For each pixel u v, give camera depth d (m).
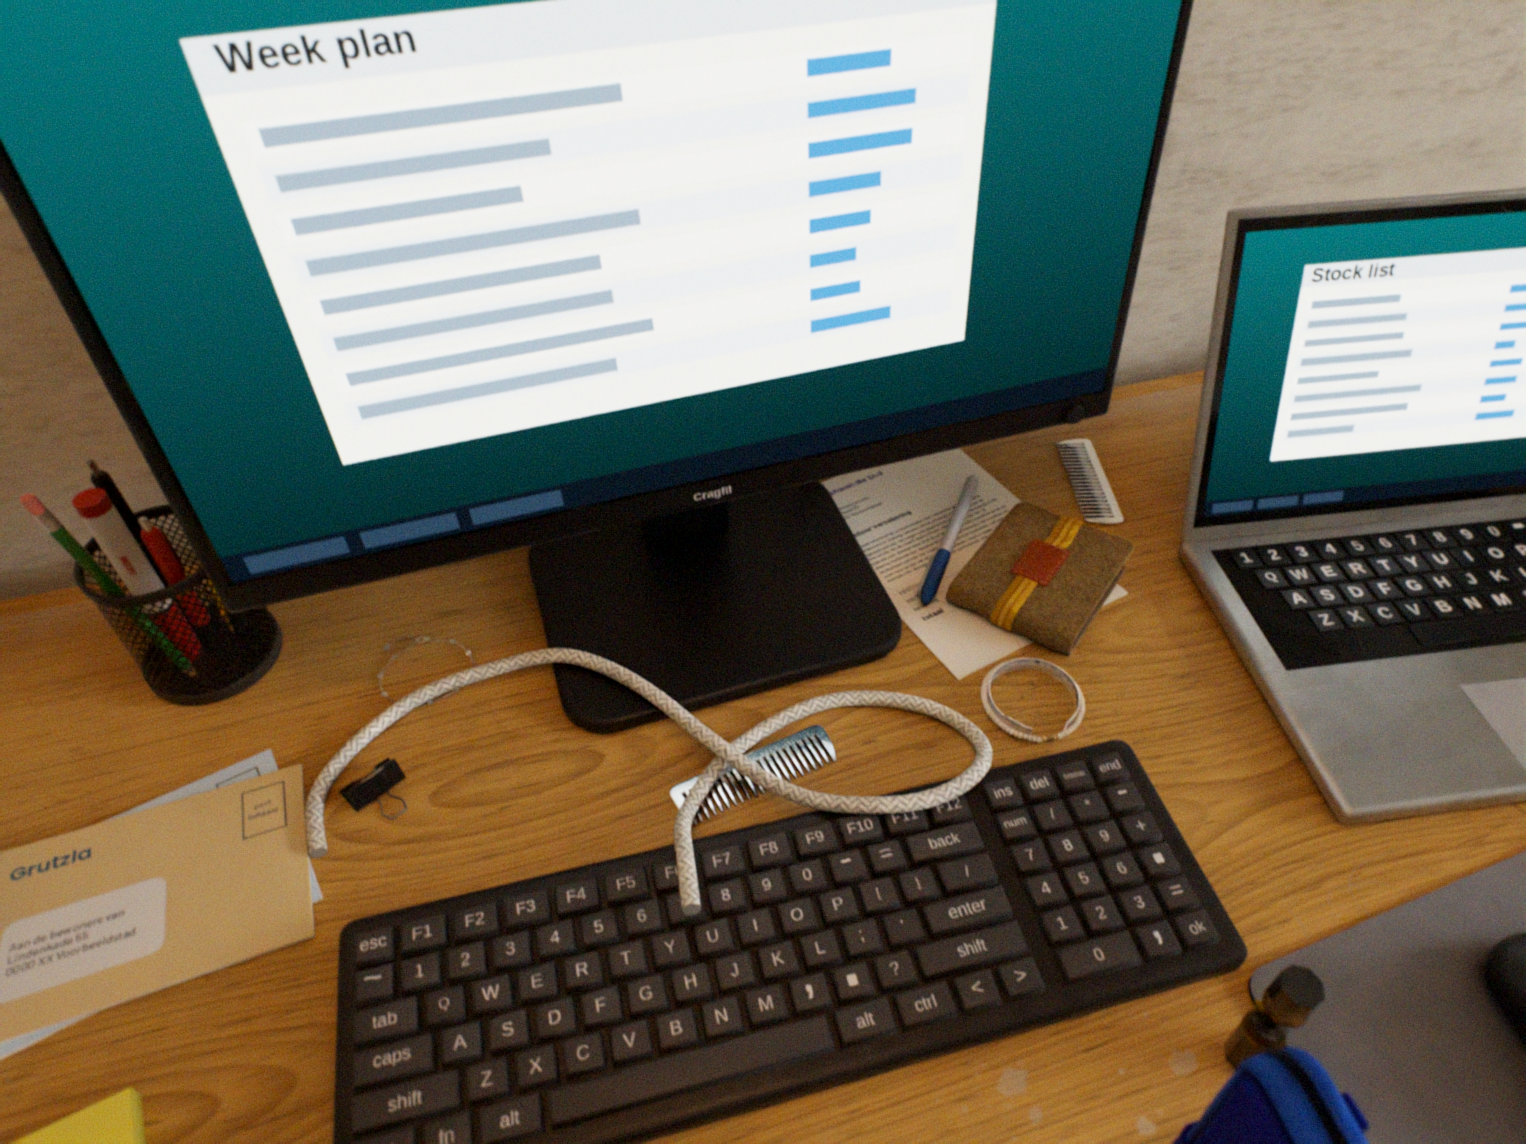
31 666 0.658
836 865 0.528
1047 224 0.555
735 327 0.531
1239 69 0.772
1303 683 0.623
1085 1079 0.475
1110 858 0.532
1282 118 0.814
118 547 0.582
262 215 0.426
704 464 0.579
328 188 0.428
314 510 0.518
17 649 0.669
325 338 0.466
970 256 0.551
